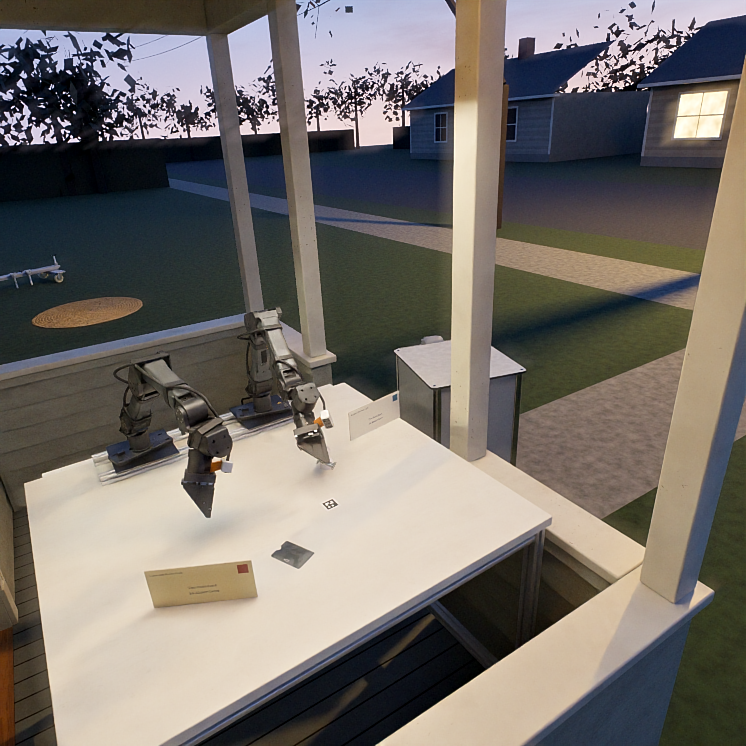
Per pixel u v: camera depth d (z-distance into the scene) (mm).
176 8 2625
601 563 1373
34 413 2872
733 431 1102
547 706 1045
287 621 1142
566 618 1227
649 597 1269
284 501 1515
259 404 1895
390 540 1352
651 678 1311
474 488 1528
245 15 2390
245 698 1000
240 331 3334
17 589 2463
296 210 2423
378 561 1288
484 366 1694
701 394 1064
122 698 1002
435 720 1031
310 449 1516
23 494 2976
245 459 1721
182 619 1160
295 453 1740
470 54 1341
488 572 1830
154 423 3234
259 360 1779
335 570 1268
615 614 1231
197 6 2668
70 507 1537
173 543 1380
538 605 1633
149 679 1035
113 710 982
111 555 1350
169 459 1720
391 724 1825
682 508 1163
